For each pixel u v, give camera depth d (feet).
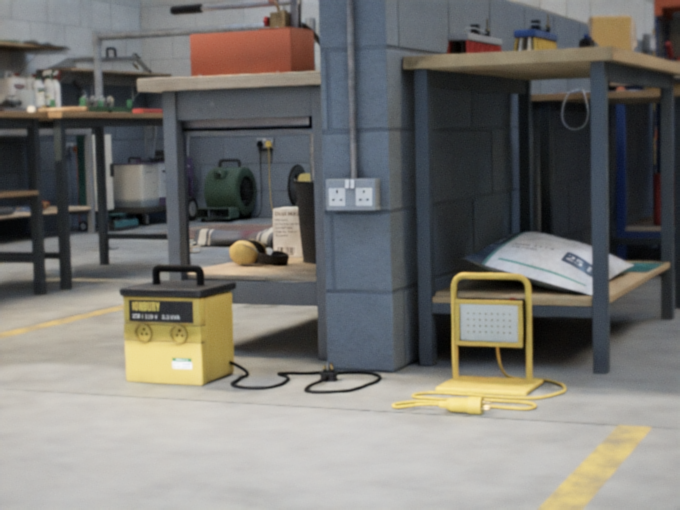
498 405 10.814
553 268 12.739
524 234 13.759
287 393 11.545
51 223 34.128
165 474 8.849
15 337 15.305
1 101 31.615
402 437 9.757
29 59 33.204
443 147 13.659
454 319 11.686
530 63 12.022
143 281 21.066
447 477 8.590
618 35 13.206
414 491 8.273
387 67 12.172
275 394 11.514
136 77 37.432
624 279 13.707
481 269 14.915
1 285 21.002
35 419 10.721
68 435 10.104
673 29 32.394
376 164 12.282
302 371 12.611
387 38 12.165
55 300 18.813
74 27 34.966
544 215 16.853
